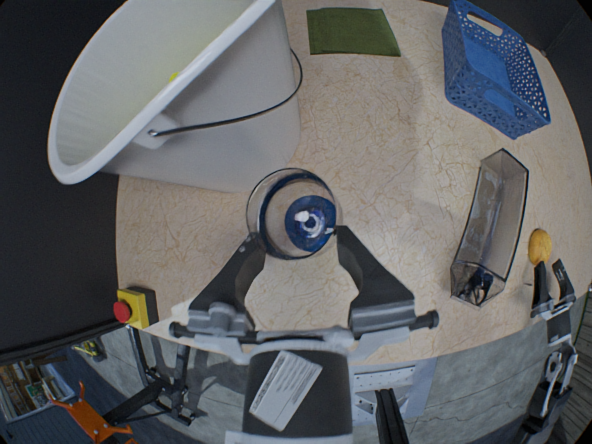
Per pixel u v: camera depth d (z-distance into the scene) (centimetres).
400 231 30.2
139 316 31.9
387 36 31.0
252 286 33.8
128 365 130.5
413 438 85.3
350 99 32.5
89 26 19.1
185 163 16.2
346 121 32.5
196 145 14.6
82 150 14.9
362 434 93.8
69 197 27.6
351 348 30.4
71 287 26.5
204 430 114.4
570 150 20.1
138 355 110.1
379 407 44.5
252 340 12.3
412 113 30.5
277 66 14.7
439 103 29.5
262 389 8.0
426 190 29.7
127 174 14.8
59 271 24.2
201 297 14.0
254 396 8.0
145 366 112.6
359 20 32.4
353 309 12.3
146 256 38.2
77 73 13.2
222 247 35.0
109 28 13.1
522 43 15.3
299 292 32.4
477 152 27.9
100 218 36.0
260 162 25.2
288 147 29.1
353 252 15.8
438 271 28.6
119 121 22.1
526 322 22.9
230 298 13.8
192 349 117.9
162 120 8.8
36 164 18.7
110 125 20.5
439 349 27.4
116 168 12.4
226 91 11.8
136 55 19.8
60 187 25.2
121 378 133.2
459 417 79.4
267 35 11.0
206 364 115.7
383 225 30.7
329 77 33.4
